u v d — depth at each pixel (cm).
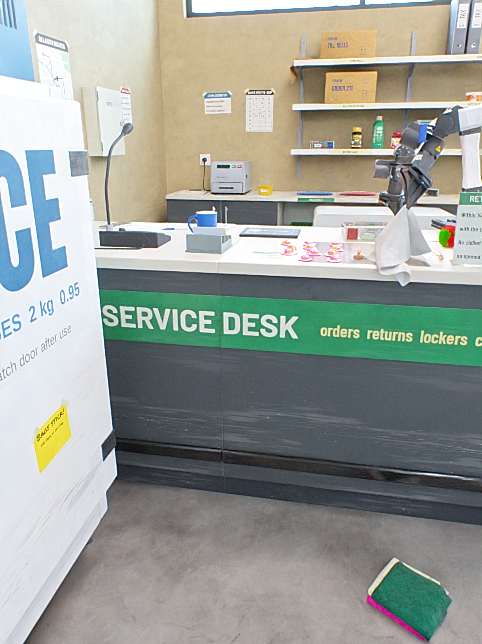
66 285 121.7
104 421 147.7
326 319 156.1
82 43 268.6
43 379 114.3
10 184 98.4
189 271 156.8
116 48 309.0
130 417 183.2
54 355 118.3
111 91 286.6
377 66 354.3
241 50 371.1
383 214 285.4
